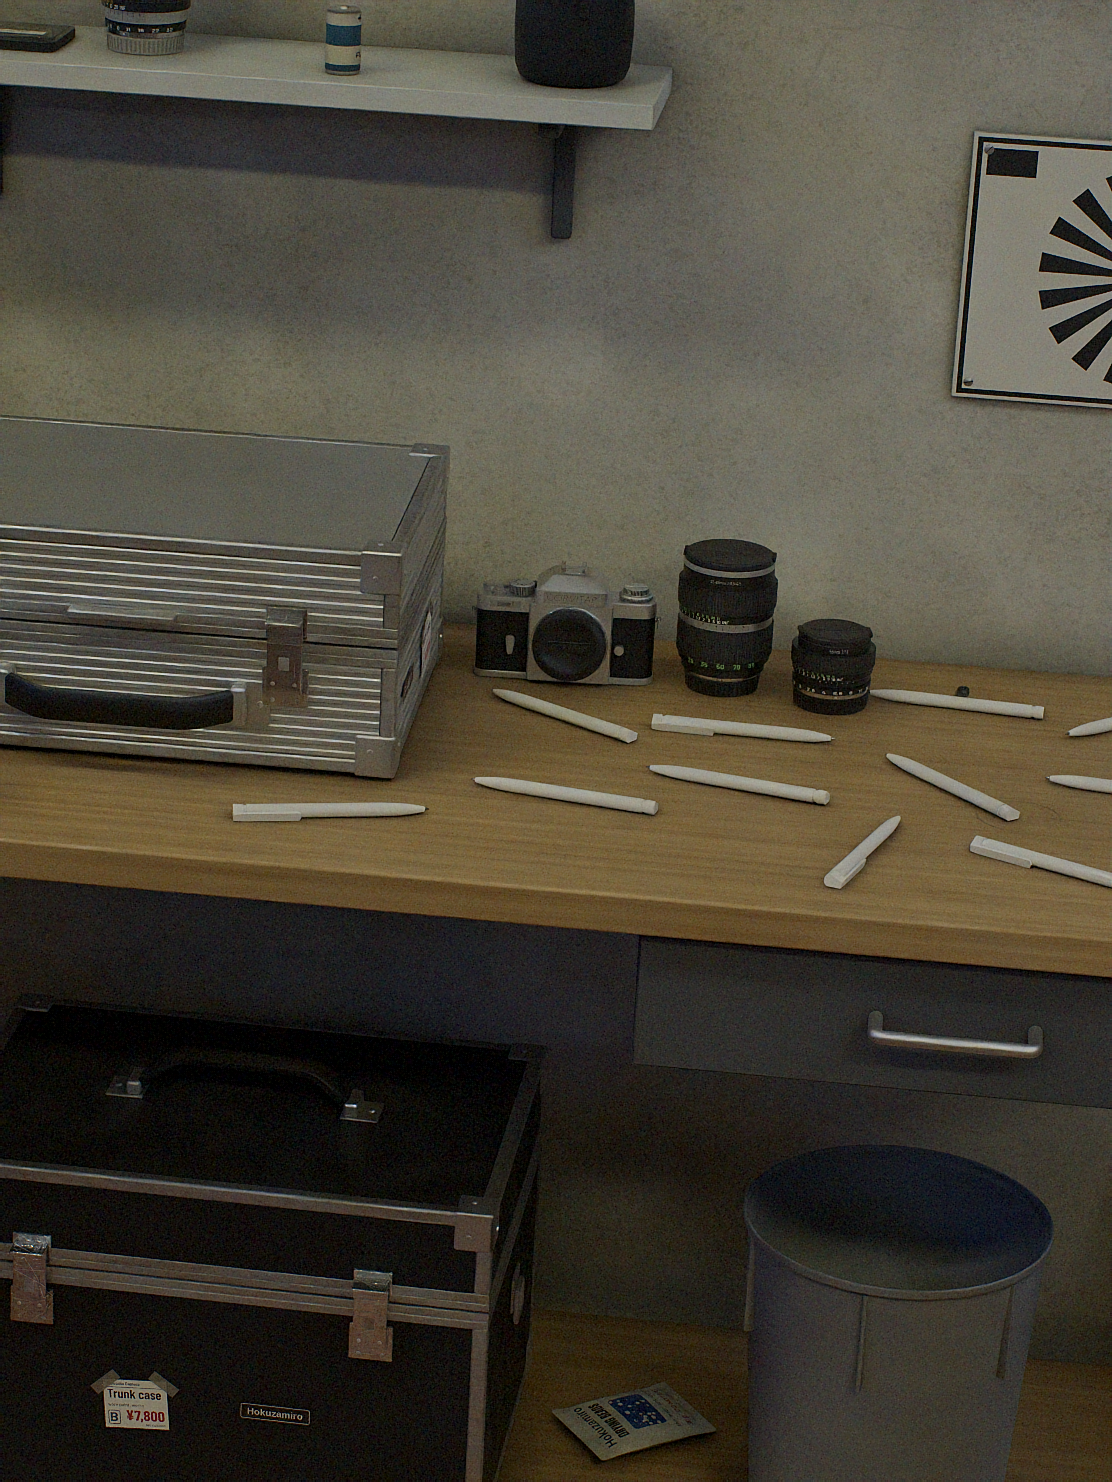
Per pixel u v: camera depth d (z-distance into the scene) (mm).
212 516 2752
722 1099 3222
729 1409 3139
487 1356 2850
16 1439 2926
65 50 2855
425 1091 2996
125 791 2708
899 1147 3012
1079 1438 3123
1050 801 2777
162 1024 3089
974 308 2951
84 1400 2906
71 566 2714
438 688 2942
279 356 3037
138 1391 2895
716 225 2959
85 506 2760
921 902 2587
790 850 2663
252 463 2883
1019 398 2972
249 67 2827
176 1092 2973
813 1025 2605
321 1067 2951
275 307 3023
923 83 2901
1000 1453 2912
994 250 2933
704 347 2994
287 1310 2854
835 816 2729
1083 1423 3146
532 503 3056
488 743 2834
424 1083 3010
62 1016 3094
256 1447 2900
